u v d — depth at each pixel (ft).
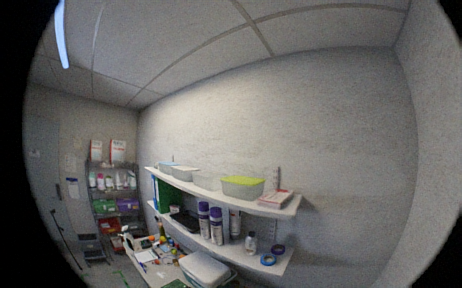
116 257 1.968
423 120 0.824
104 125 4.093
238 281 1.673
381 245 0.871
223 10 1.343
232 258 1.401
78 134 2.673
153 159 4.253
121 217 3.797
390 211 1.027
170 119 3.894
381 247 0.851
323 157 1.813
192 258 1.855
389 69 1.336
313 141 1.925
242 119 2.583
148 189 4.390
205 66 2.757
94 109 3.540
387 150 1.299
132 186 4.433
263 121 2.373
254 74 2.616
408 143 1.085
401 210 0.897
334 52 1.890
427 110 0.709
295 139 2.065
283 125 2.193
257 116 2.443
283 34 1.795
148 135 4.754
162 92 3.981
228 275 1.607
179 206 2.713
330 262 1.262
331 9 1.105
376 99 1.478
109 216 3.261
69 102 2.116
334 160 1.723
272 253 1.525
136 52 1.827
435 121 0.542
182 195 3.161
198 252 2.126
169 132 3.815
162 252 2.269
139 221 4.512
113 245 2.334
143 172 4.771
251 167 2.345
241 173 2.419
